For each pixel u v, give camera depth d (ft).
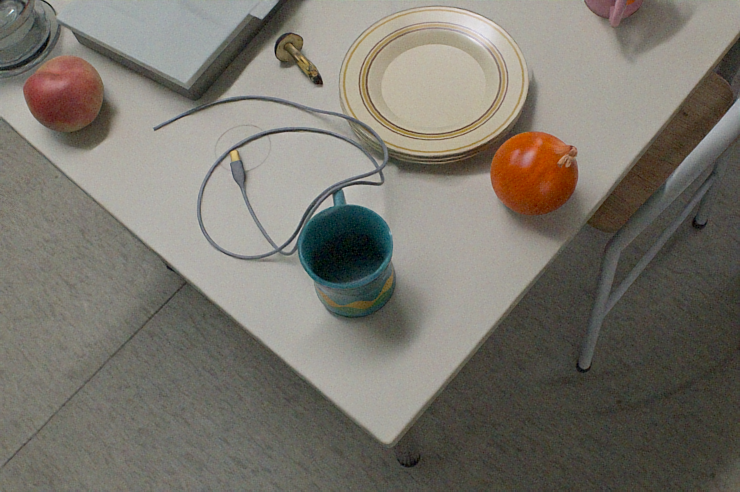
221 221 2.512
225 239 2.483
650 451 4.418
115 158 2.646
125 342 4.943
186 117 2.696
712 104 3.646
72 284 5.139
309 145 2.609
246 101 2.705
